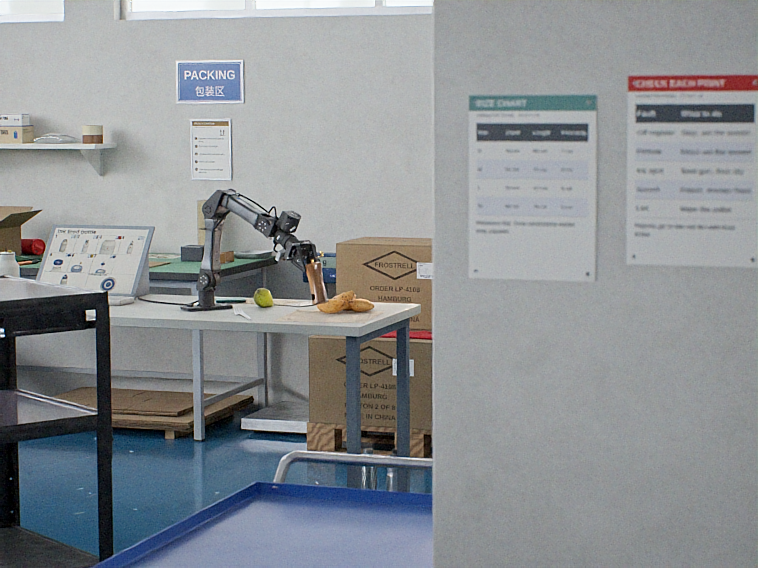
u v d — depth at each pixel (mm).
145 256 7154
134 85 9526
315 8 9217
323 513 3838
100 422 5613
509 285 2925
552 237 2889
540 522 2950
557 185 2877
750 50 2758
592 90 2846
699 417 2844
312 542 3592
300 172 9263
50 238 7335
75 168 9695
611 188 2852
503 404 2949
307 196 9264
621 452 2892
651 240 2836
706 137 2791
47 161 9747
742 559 2845
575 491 2924
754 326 2800
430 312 8459
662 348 2852
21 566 5652
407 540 3604
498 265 2924
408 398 6873
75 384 9834
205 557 3482
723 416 2831
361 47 9082
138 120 9540
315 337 8246
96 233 7280
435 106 2935
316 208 9255
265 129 9303
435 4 2917
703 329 2827
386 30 9029
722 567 2857
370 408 8190
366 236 9180
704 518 2858
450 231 2949
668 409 2859
